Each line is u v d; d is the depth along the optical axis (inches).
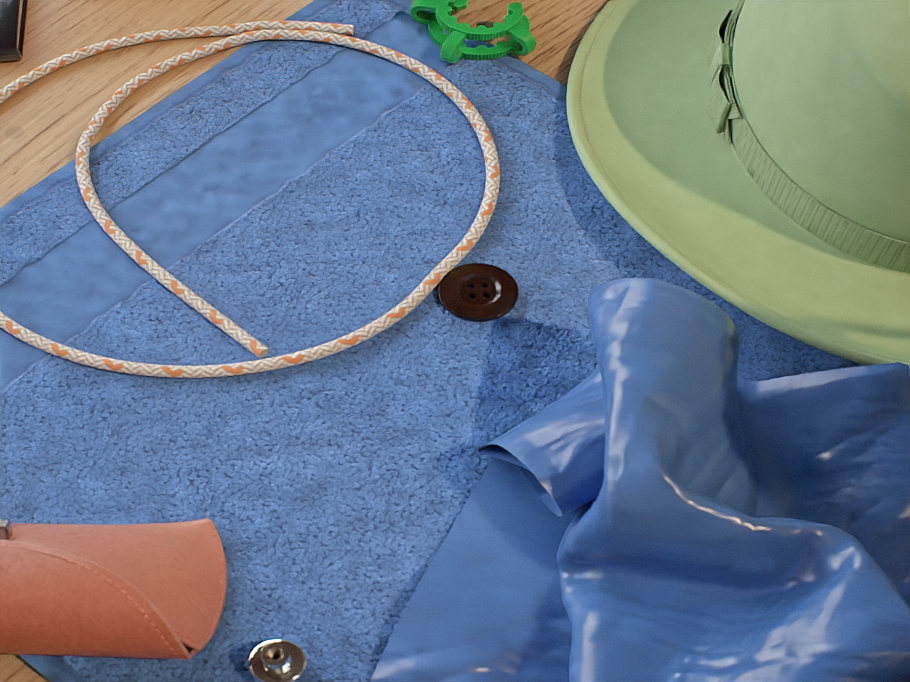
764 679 20.45
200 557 23.11
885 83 23.02
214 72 28.50
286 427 24.67
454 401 24.98
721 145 27.28
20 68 28.73
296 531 23.74
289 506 23.96
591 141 27.27
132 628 21.46
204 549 23.24
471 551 23.50
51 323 25.58
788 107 25.09
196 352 25.34
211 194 27.03
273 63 28.63
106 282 26.02
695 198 26.88
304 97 28.21
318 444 24.53
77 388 24.94
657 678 21.19
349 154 27.54
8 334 25.45
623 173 26.96
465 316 25.62
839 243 26.06
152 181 27.16
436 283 25.96
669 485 21.21
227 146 27.59
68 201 26.90
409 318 25.77
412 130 27.85
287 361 25.08
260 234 26.60
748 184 26.90
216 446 24.47
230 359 25.30
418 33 29.06
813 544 21.61
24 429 24.53
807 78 24.45
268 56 28.72
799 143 25.15
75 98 28.35
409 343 25.52
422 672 22.29
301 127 27.84
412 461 24.40
